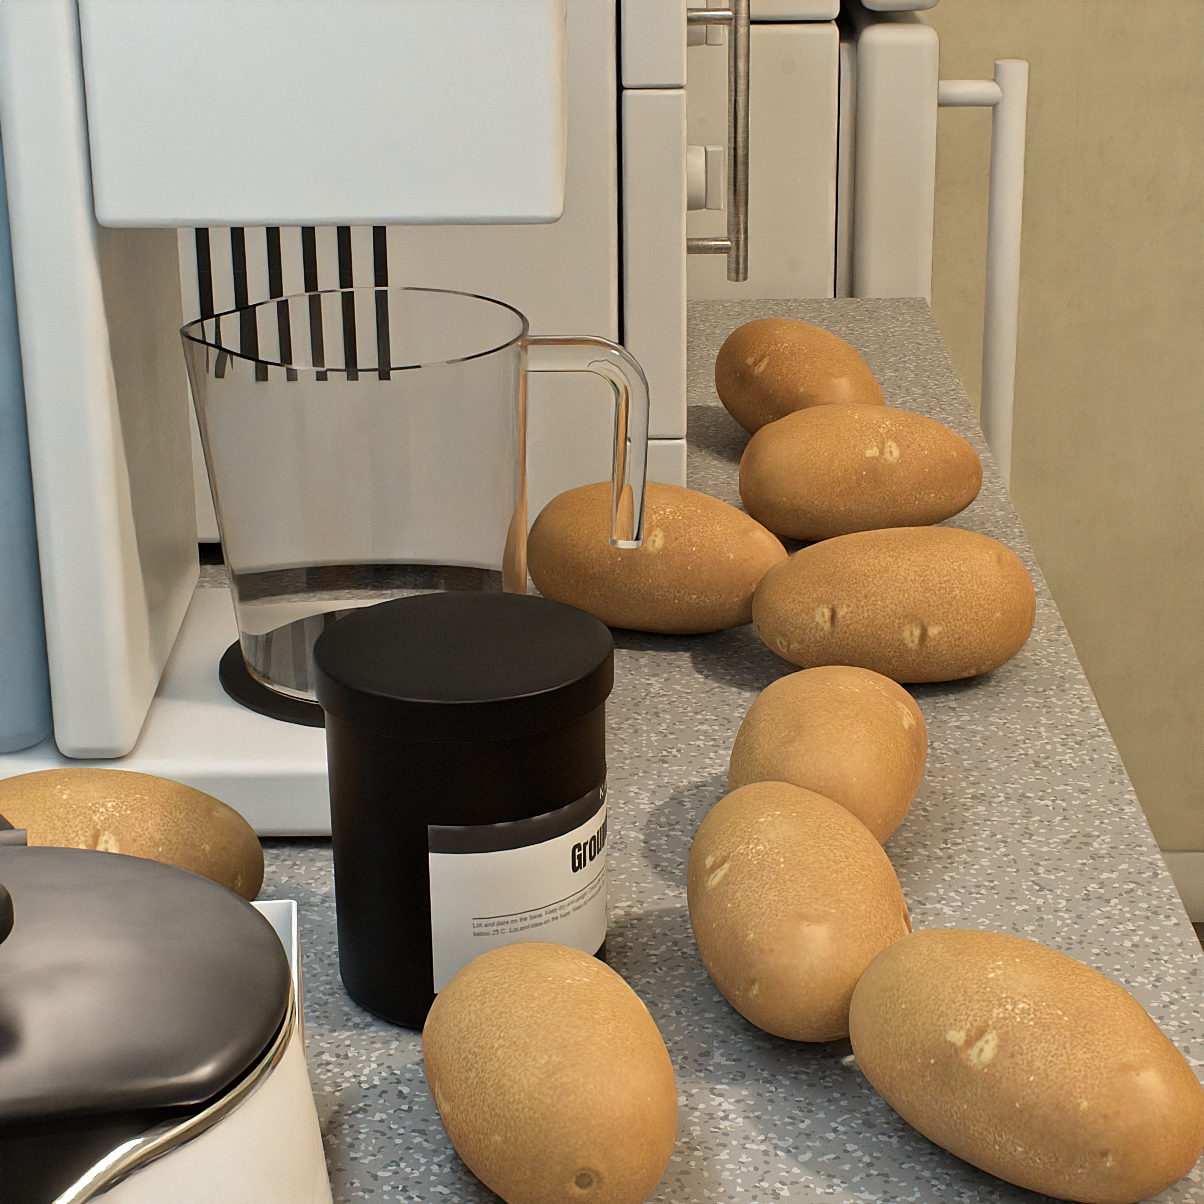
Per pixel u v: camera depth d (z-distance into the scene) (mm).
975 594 1152
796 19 1748
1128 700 2856
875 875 896
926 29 1754
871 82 1761
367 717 876
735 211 1584
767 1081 884
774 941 872
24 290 966
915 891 1006
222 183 952
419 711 866
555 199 955
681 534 1207
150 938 501
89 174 956
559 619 928
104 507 994
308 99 942
